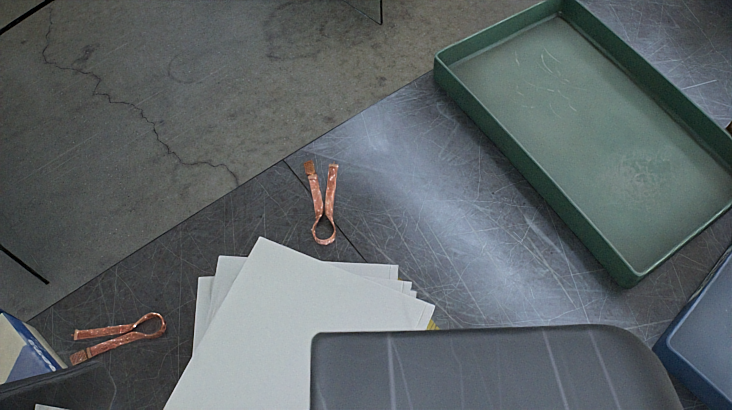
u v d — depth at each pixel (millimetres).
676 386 438
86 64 2002
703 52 613
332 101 1869
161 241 517
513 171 542
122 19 2110
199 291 470
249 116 1851
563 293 481
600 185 527
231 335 419
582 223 485
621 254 492
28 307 1550
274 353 411
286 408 392
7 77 1993
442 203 528
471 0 2088
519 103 576
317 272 441
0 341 417
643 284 482
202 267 504
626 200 518
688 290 478
